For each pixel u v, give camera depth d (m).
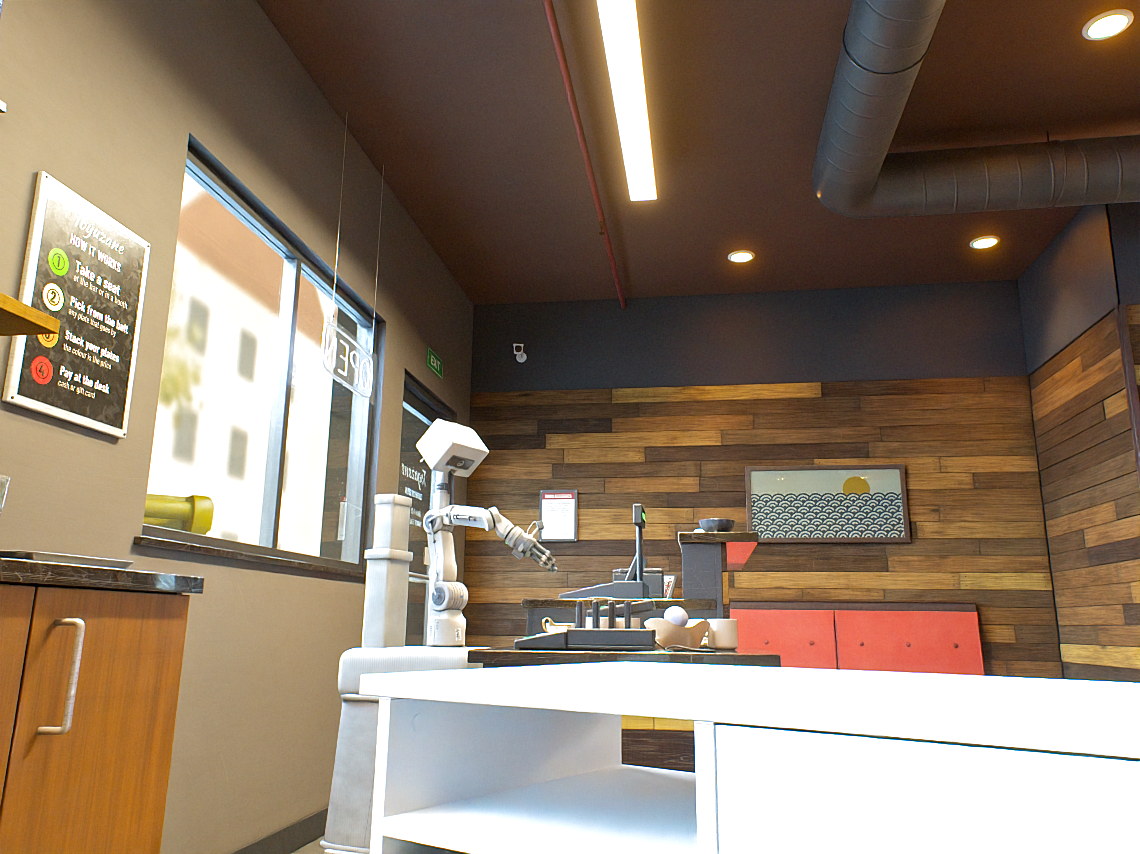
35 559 1.338
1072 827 0.511
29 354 2.011
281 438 3.327
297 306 3.483
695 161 4.157
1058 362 4.948
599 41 3.320
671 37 3.295
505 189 4.437
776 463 5.491
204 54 2.793
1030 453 5.283
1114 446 4.311
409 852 0.845
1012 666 5.037
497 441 5.793
